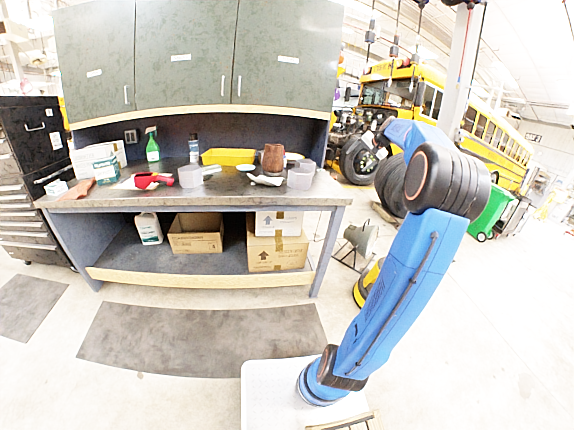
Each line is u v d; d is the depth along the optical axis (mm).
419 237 234
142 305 1057
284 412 504
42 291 803
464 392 597
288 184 949
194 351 877
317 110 1074
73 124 753
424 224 227
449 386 657
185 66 800
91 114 770
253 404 523
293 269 1316
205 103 943
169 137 1246
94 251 1046
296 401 548
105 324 832
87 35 512
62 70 556
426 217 224
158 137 1224
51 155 777
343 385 380
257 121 1320
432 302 1281
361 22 5525
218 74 868
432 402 603
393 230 2293
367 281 1271
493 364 686
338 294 1386
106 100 762
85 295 952
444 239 220
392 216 2645
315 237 2031
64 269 1065
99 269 949
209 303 1203
